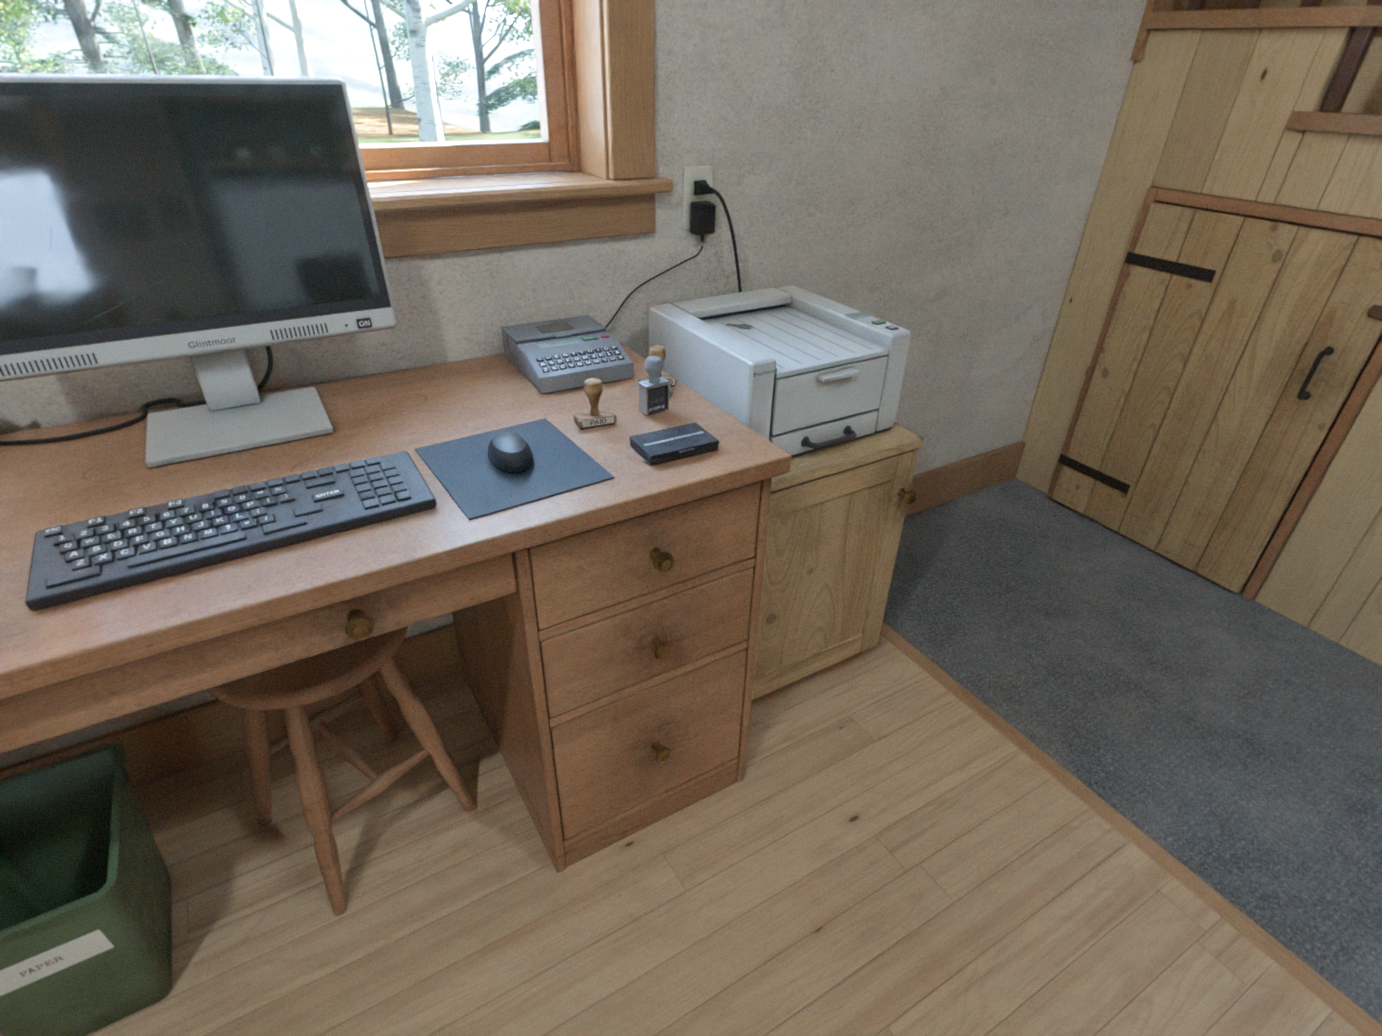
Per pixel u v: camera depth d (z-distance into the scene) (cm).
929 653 179.3
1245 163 176.0
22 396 106.1
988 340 214.6
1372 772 152.0
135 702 76.1
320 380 125.7
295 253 103.1
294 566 80.0
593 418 110.2
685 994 113.2
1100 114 193.5
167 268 96.5
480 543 85.1
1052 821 140.4
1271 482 186.3
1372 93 161.4
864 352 131.0
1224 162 179.5
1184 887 129.8
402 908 123.5
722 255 154.8
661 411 116.3
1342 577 181.3
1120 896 128.1
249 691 102.1
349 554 82.1
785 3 136.2
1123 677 173.8
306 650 83.3
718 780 142.4
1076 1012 112.3
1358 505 174.7
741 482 102.2
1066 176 198.2
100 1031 107.3
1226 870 132.7
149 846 117.6
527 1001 111.9
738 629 122.6
